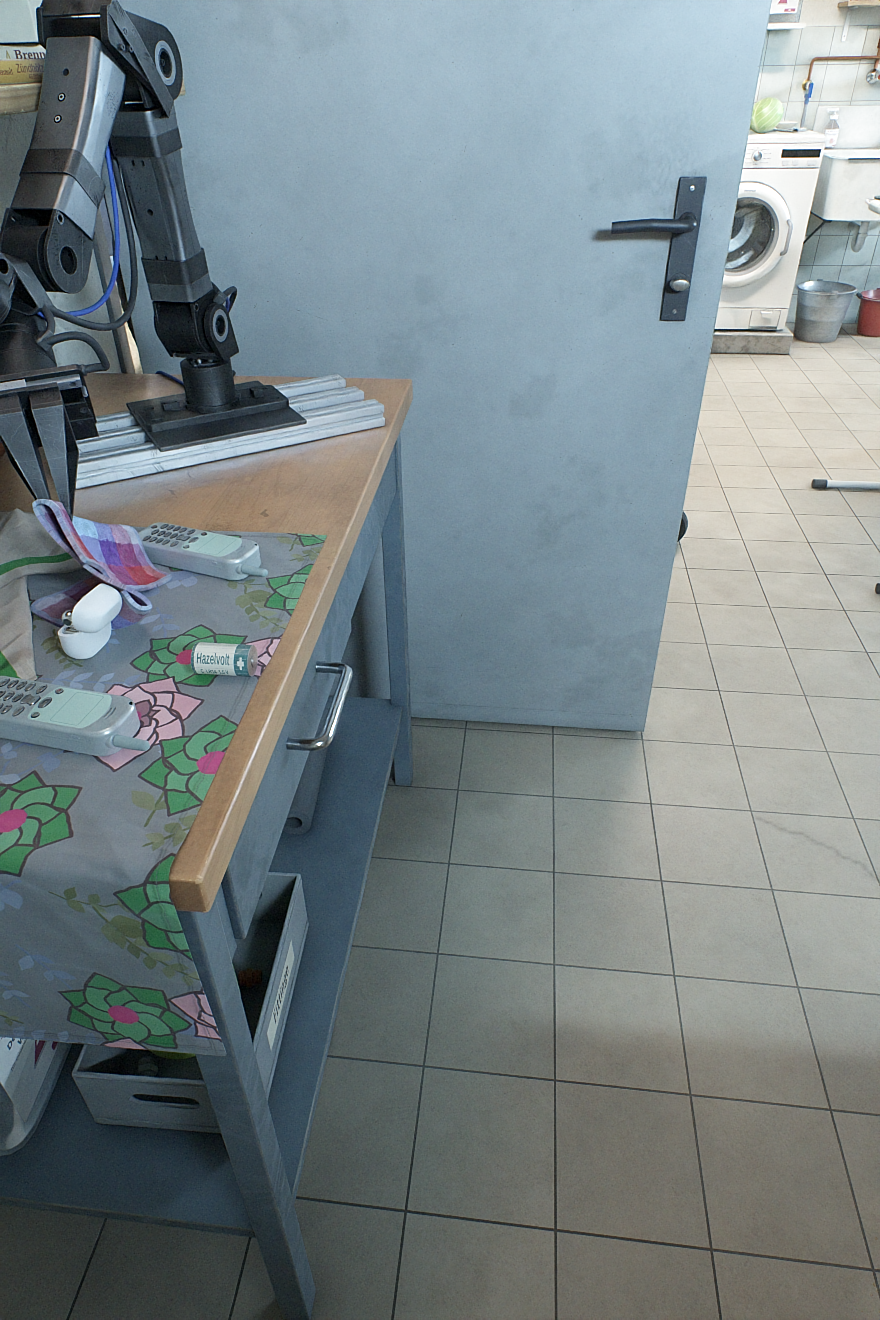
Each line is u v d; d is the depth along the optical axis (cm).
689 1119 121.8
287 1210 88.1
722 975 140.6
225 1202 94.2
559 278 137.3
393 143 129.0
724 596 238.2
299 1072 106.1
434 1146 119.4
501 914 151.4
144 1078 93.7
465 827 168.6
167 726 64.1
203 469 104.6
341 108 127.1
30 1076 98.8
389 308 143.2
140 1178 96.3
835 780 177.6
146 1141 99.6
